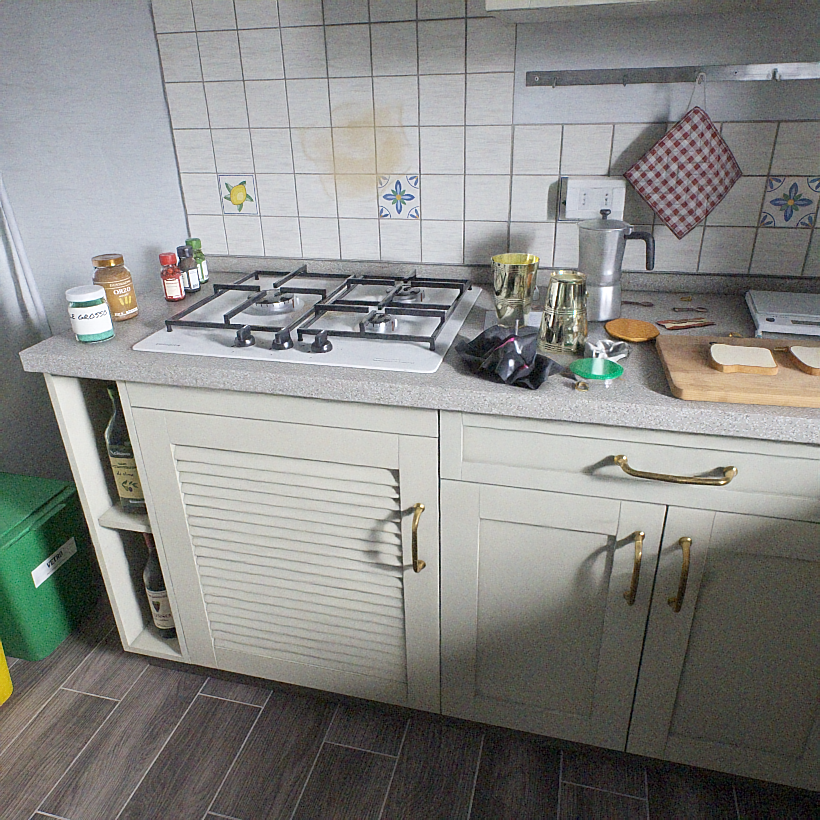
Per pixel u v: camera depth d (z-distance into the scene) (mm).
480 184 1478
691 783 1395
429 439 1129
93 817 1365
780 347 1106
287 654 1473
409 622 1326
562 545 1163
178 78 1547
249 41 1471
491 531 1189
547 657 1284
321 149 1534
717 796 1369
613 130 1369
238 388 1147
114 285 1350
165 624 1588
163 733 1537
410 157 1491
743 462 1014
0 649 1589
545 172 1433
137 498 1430
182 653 1554
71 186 1753
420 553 1242
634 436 1032
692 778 1405
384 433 1148
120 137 1659
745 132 1309
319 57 1449
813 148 1291
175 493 1336
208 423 1236
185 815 1363
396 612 1330
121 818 1361
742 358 1044
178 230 1728
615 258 1258
